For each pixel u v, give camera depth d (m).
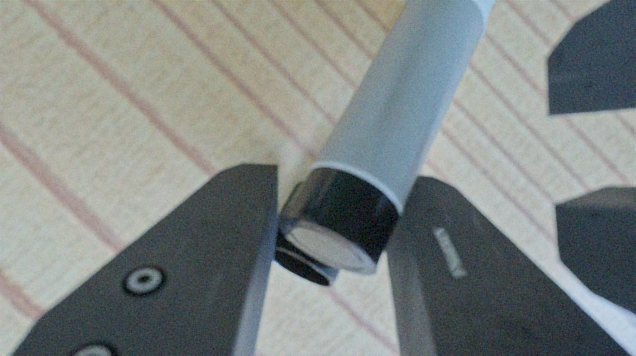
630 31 0.067
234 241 0.095
